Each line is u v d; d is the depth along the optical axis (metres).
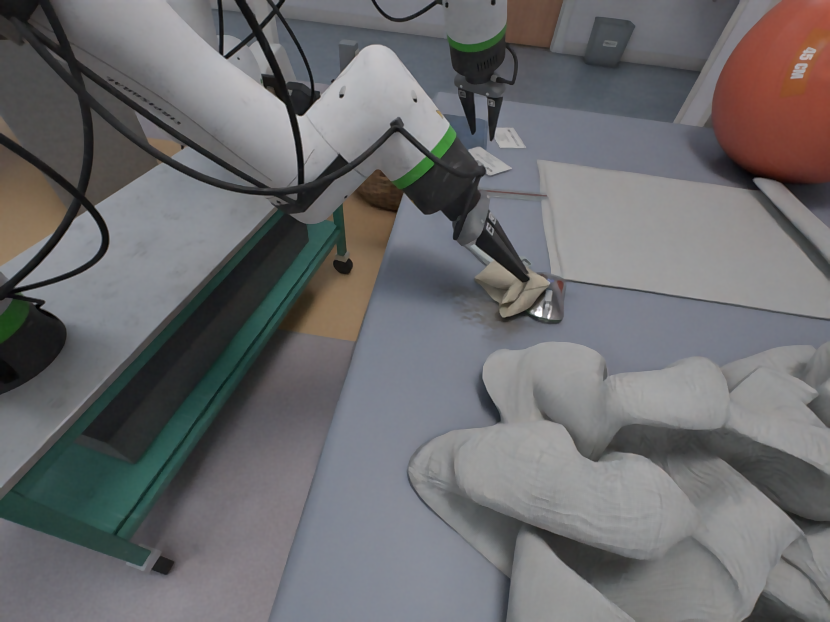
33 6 0.279
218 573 0.796
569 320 0.640
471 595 0.383
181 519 0.855
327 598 0.373
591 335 0.621
